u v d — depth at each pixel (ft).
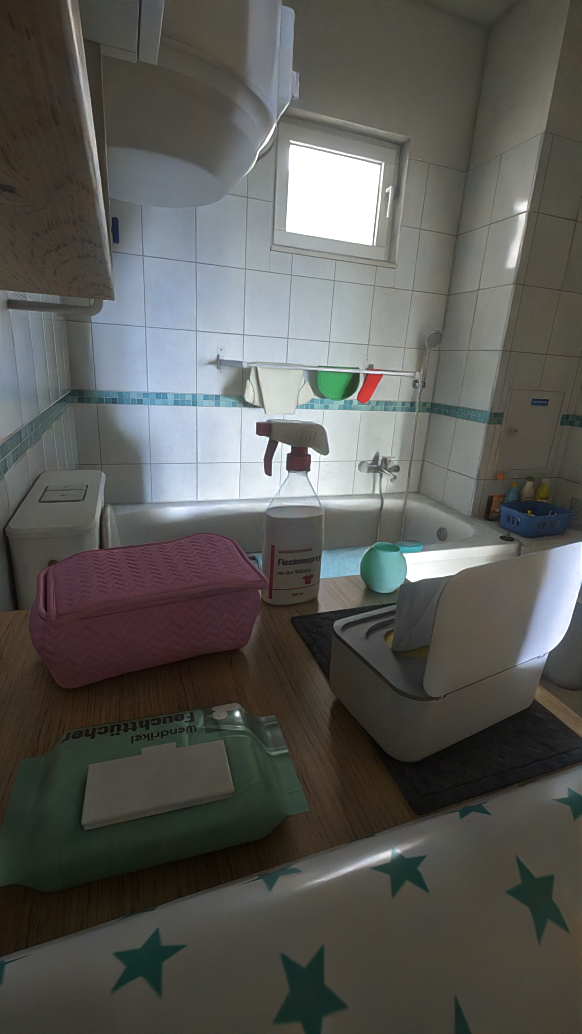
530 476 7.150
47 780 1.023
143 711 1.404
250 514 7.062
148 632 1.452
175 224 5.723
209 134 2.226
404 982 0.651
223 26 1.970
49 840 0.881
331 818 1.110
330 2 5.537
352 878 0.749
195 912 0.697
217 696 1.486
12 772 1.176
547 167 5.619
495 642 1.189
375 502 7.697
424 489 8.058
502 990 0.679
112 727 1.150
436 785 1.201
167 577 1.503
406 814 1.131
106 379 6.023
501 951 0.702
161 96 2.019
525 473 7.096
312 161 6.248
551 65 5.360
